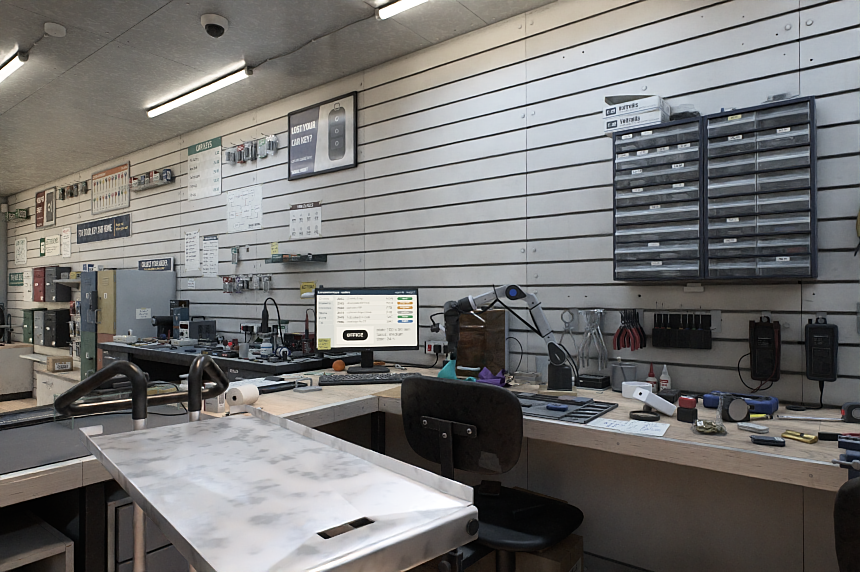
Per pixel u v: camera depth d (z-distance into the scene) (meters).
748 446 1.289
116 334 3.872
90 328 4.102
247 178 3.648
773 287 1.806
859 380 1.668
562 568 1.946
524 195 2.386
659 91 2.031
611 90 2.142
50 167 5.233
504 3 2.302
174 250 4.243
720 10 1.907
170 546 1.360
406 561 0.610
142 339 3.816
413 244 2.759
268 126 3.507
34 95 3.346
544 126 2.317
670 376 2.003
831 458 1.194
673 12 2.002
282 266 3.413
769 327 1.755
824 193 1.723
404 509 0.701
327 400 1.864
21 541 1.205
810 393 1.743
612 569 2.132
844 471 1.134
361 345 2.558
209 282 3.931
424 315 2.714
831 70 1.714
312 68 2.958
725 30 1.906
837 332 1.649
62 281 5.153
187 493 0.759
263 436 1.063
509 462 1.380
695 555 1.949
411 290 2.624
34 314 5.773
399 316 2.603
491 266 2.476
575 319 2.227
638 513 2.072
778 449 1.264
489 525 1.584
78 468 1.182
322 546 0.598
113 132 4.112
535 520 1.616
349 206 3.045
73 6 2.316
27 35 2.573
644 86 2.060
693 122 1.835
